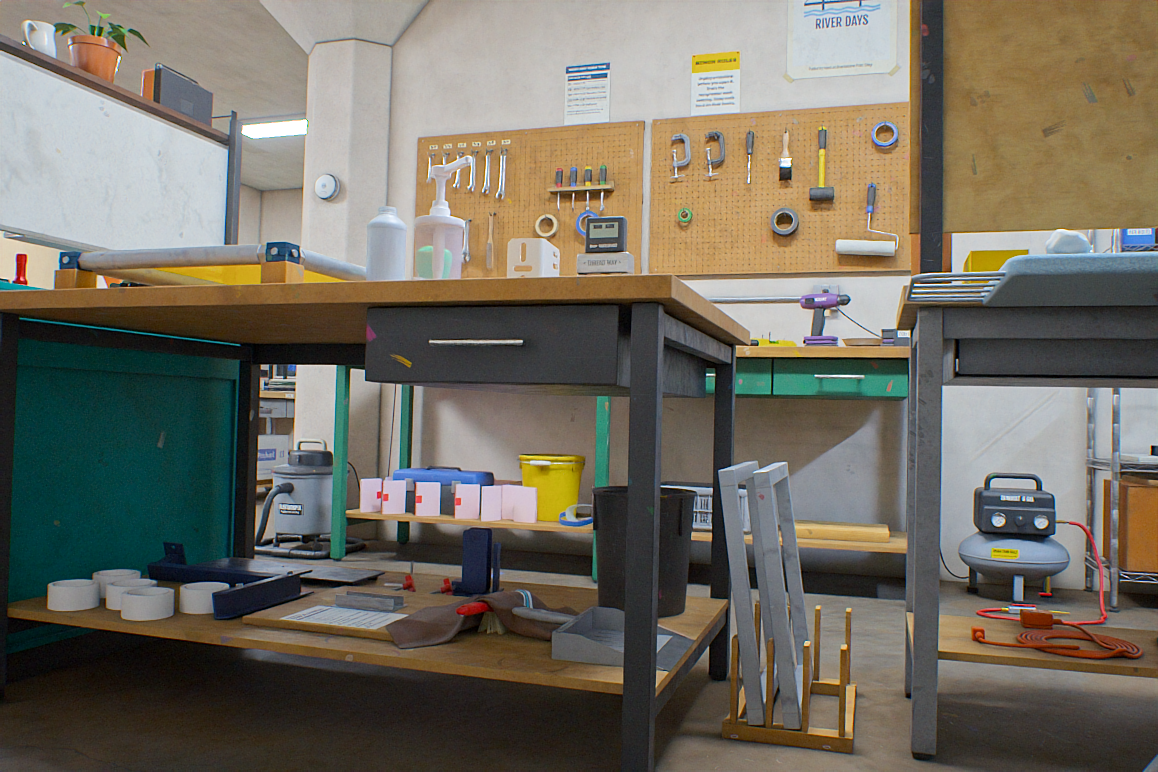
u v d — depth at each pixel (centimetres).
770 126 400.2
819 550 389.6
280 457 645.2
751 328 402.0
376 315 162.5
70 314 192.1
